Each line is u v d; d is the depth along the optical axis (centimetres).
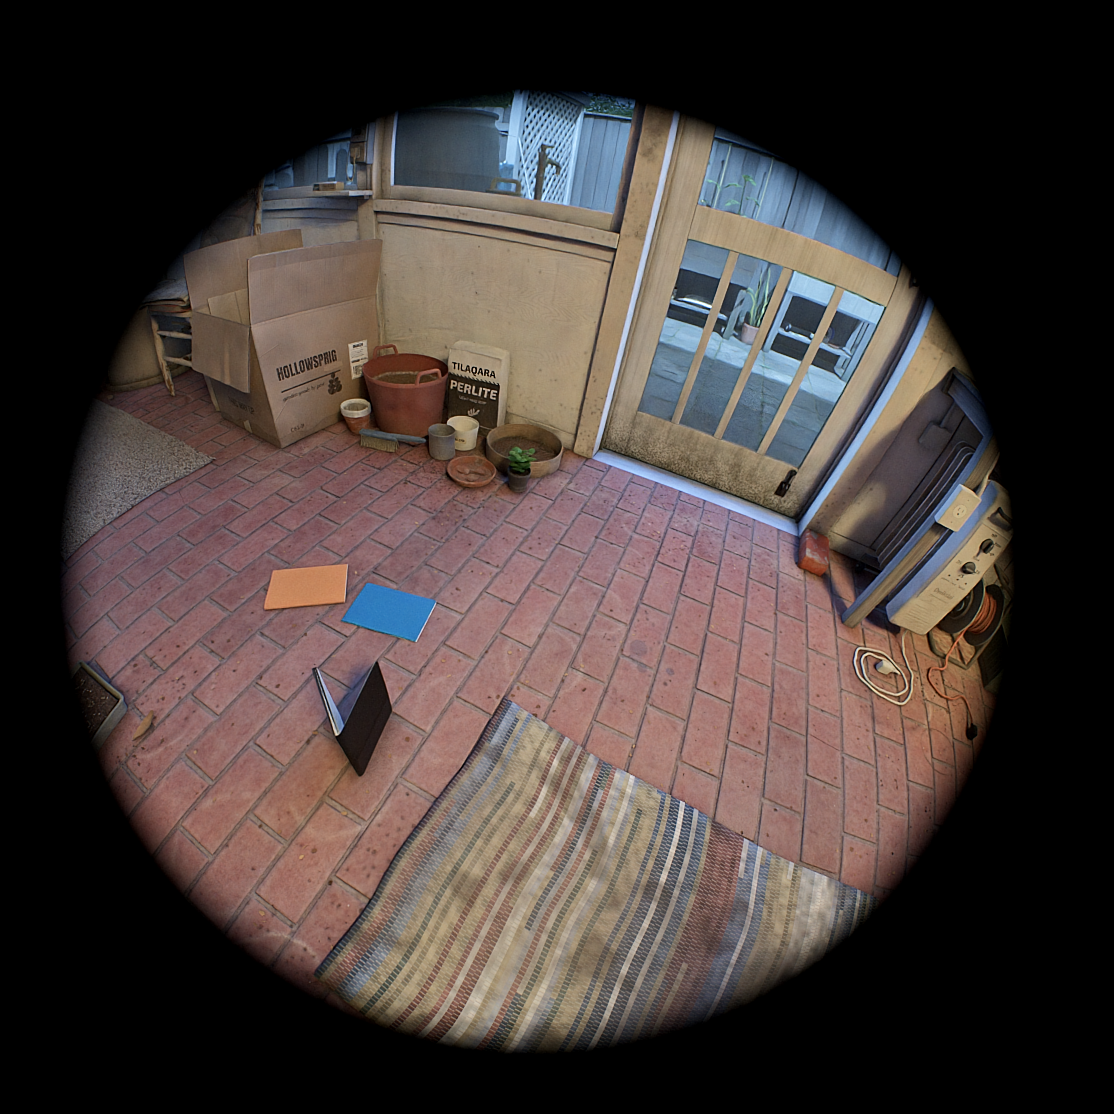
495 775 85.4
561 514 152.0
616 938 67.4
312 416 164.1
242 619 103.2
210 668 92.4
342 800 78.2
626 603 125.4
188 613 101.8
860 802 89.7
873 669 119.6
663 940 67.7
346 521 134.4
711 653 116.3
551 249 138.5
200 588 107.6
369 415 170.8
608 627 118.1
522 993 59.8
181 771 75.4
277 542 123.7
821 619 131.9
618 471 178.3
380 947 61.6
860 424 136.1
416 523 137.7
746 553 150.7
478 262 151.4
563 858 76.2
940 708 111.9
